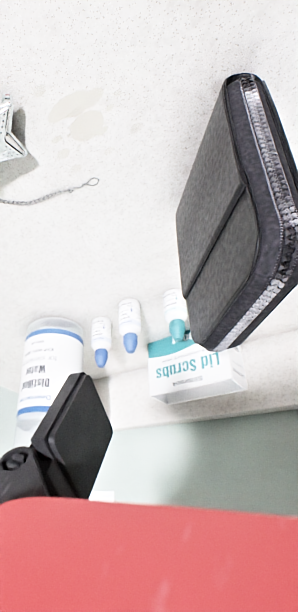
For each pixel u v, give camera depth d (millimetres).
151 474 564
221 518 60
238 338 227
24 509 83
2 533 78
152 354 537
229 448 495
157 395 523
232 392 468
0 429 886
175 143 279
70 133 283
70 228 370
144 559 58
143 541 62
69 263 417
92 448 130
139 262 400
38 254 410
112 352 591
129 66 238
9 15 223
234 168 199
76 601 56
